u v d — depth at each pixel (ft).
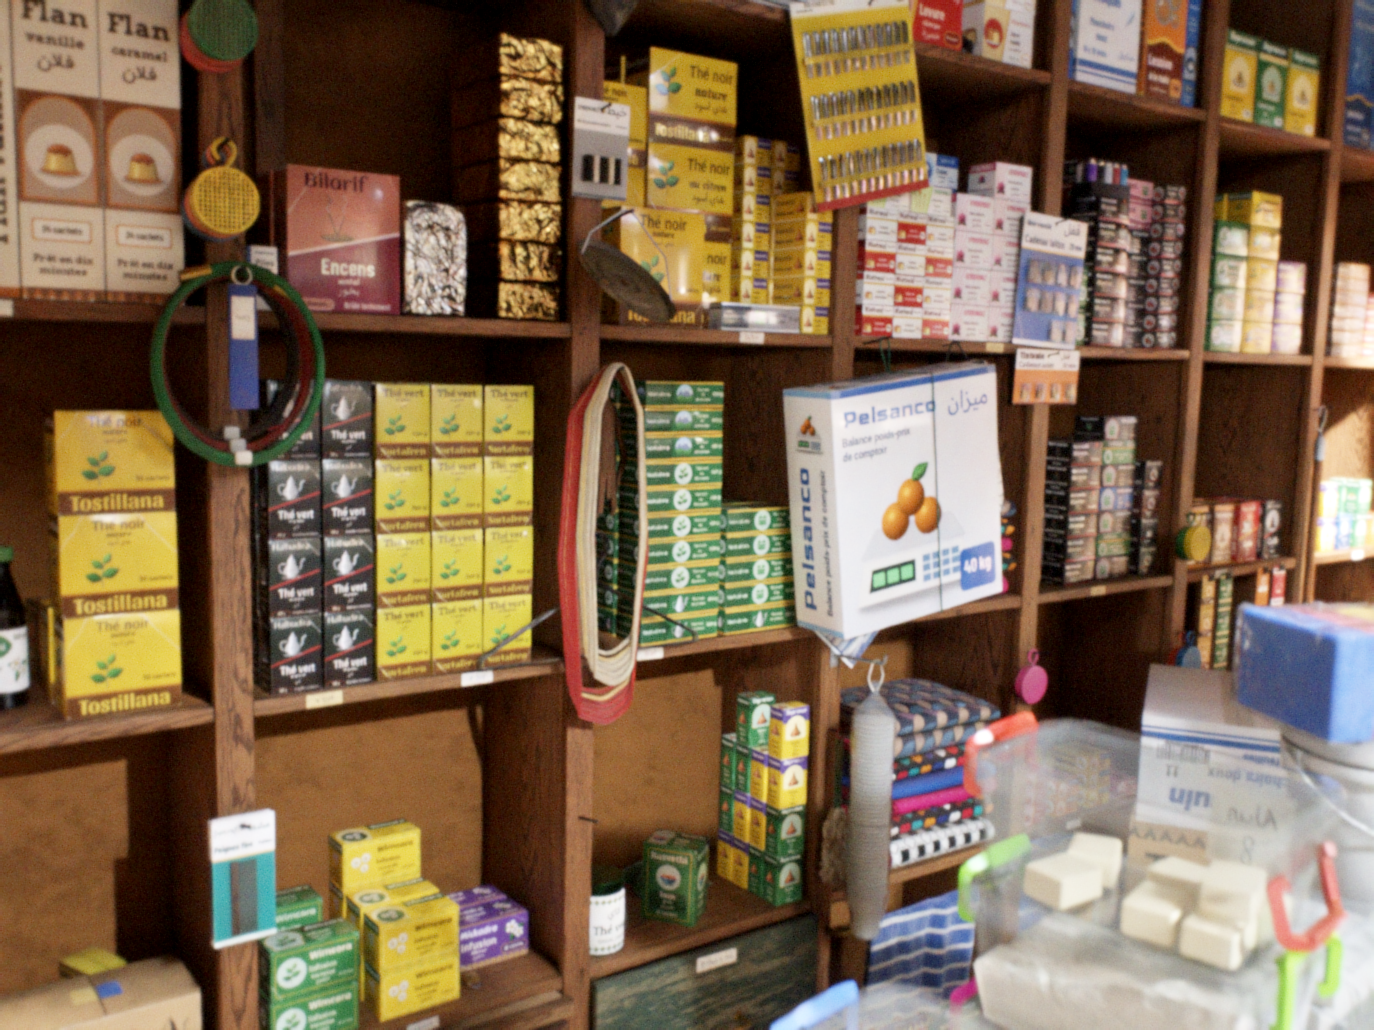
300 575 5.585
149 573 5.262
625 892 7.695
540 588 6.709
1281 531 10.572
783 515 7.214
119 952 6.254
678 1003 7.024
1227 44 9.246
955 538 7.269
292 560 5.556
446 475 5.948
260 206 5.653
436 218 5.794
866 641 7.612
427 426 5.860
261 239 5.664
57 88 4.810
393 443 5.770
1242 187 10.854
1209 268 9.516
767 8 6.713
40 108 4.784
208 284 5.130
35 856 5.976
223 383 5.260
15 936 5.963
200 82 5.097
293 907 6.295
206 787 5.746
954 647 9.089
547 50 6.025
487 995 6.412
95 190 4.927
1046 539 9.021
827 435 6.684
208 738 5.677
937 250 7.710
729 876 7.908
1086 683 10.301
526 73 5.975
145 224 5.048
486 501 6.091
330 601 5.677
